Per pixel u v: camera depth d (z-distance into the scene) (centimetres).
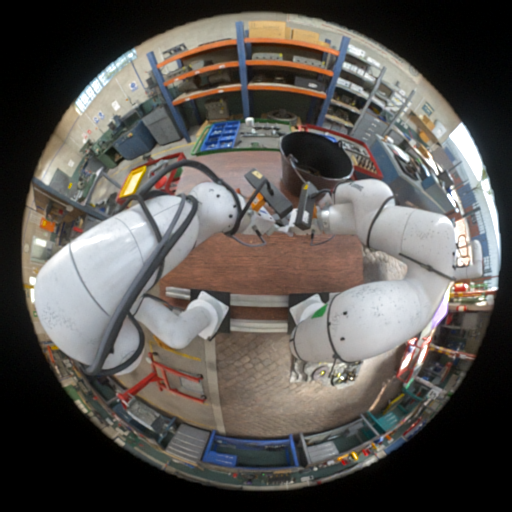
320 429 81.1
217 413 99.2
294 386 113.5
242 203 21.3
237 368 120.8
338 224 27.3
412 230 8.5
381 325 6.5
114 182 118.0
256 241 58.6
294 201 62.2
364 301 8.5
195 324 29.6
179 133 172.0
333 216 27.6
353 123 140.2
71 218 70.2
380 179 74.0
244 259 57.2
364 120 114.7
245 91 96.2
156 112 101.3
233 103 158.0
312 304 42.1
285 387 113.6
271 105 163.9
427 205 67.6
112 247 5.5
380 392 91.4
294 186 53.9
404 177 56.3
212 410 100.5
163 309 25.4
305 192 28.9
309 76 83.6
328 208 28.9
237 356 123.9
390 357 110.7
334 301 12.3
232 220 20.0
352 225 25.0
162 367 101.2
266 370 120.0
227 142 78.5
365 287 9.8
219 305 47.6
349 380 106.9
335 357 8.7
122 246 6.2
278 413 101.1
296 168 41.3
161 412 84.0
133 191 73.0
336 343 9.3
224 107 140.8
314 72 72.0
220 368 120.0
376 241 15.7
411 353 94.1
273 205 22.5
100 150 113.7
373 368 110.3
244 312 53.1
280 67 74.3
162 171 8.6
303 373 117.3
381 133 121.6
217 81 83.7
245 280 55.6
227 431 85.6
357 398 97.0
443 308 49.7
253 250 57.9
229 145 77.5
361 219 18.1
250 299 50.3
